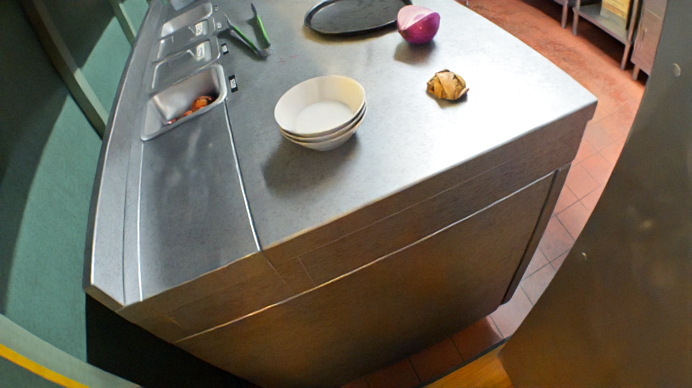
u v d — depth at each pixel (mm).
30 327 267
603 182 1313
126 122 556
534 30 2121
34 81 405
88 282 310
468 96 462
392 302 608
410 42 557
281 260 399
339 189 404
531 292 1121
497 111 436
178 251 391
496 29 566
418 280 583
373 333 691
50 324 307
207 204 427
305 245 396
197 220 415
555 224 1254
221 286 393
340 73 544
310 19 682
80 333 361
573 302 356
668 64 143
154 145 532
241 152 473
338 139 408
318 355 675
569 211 1272
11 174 316
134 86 644
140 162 513
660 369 212
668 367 200
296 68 578
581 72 1778
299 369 703
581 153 1429
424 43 563
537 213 597
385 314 637
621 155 221
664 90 155
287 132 416
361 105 406
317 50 604
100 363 372
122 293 363
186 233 405
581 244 312
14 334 217
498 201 503
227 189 436
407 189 393
